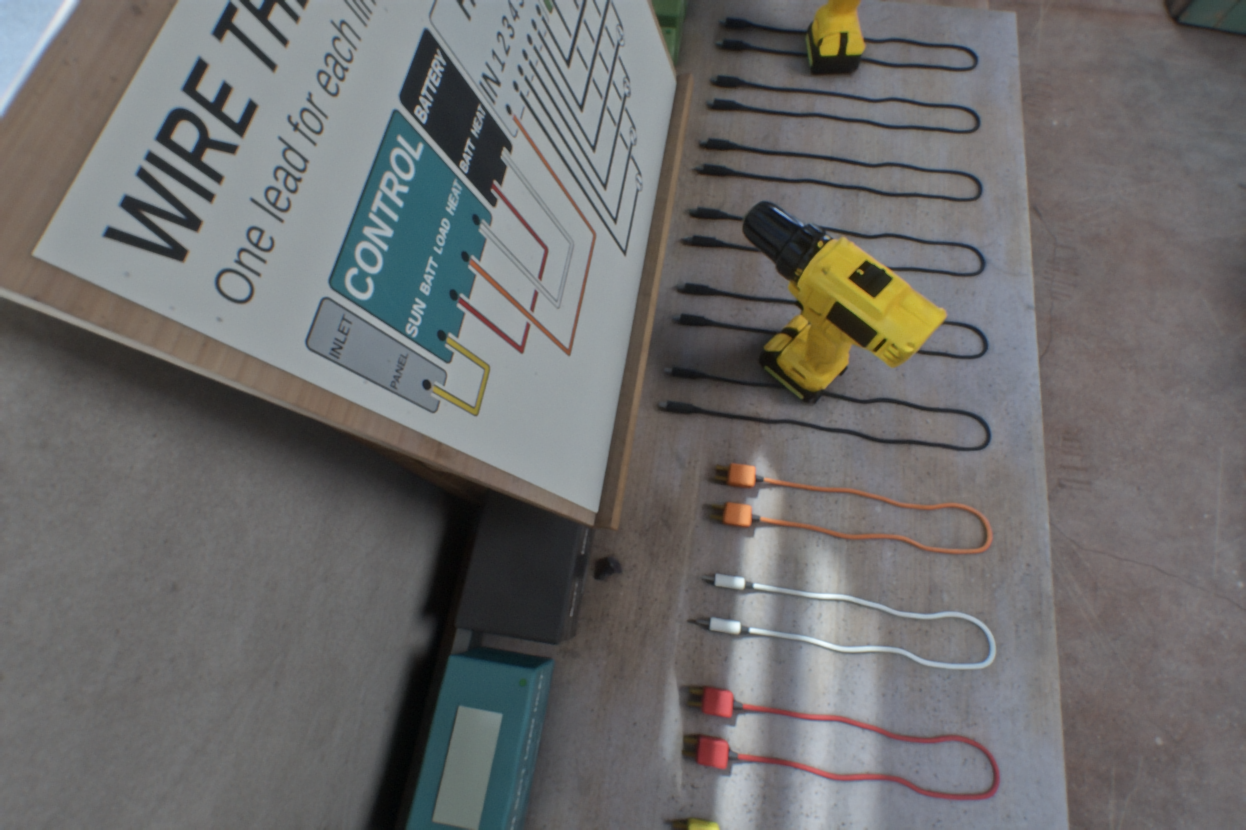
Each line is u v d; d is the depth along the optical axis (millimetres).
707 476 567
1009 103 708
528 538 452
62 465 180
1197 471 1445
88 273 137
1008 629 516
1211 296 1600
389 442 222
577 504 362
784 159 688
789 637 514
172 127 152
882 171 679
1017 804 473
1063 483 1442
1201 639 1321
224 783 274
